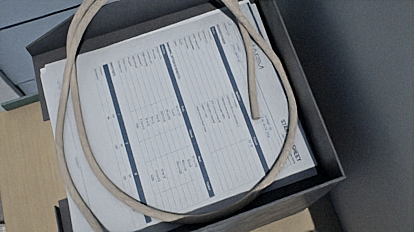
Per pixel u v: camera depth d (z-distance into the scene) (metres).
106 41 0.525
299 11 0.538
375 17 0.374
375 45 0.386
